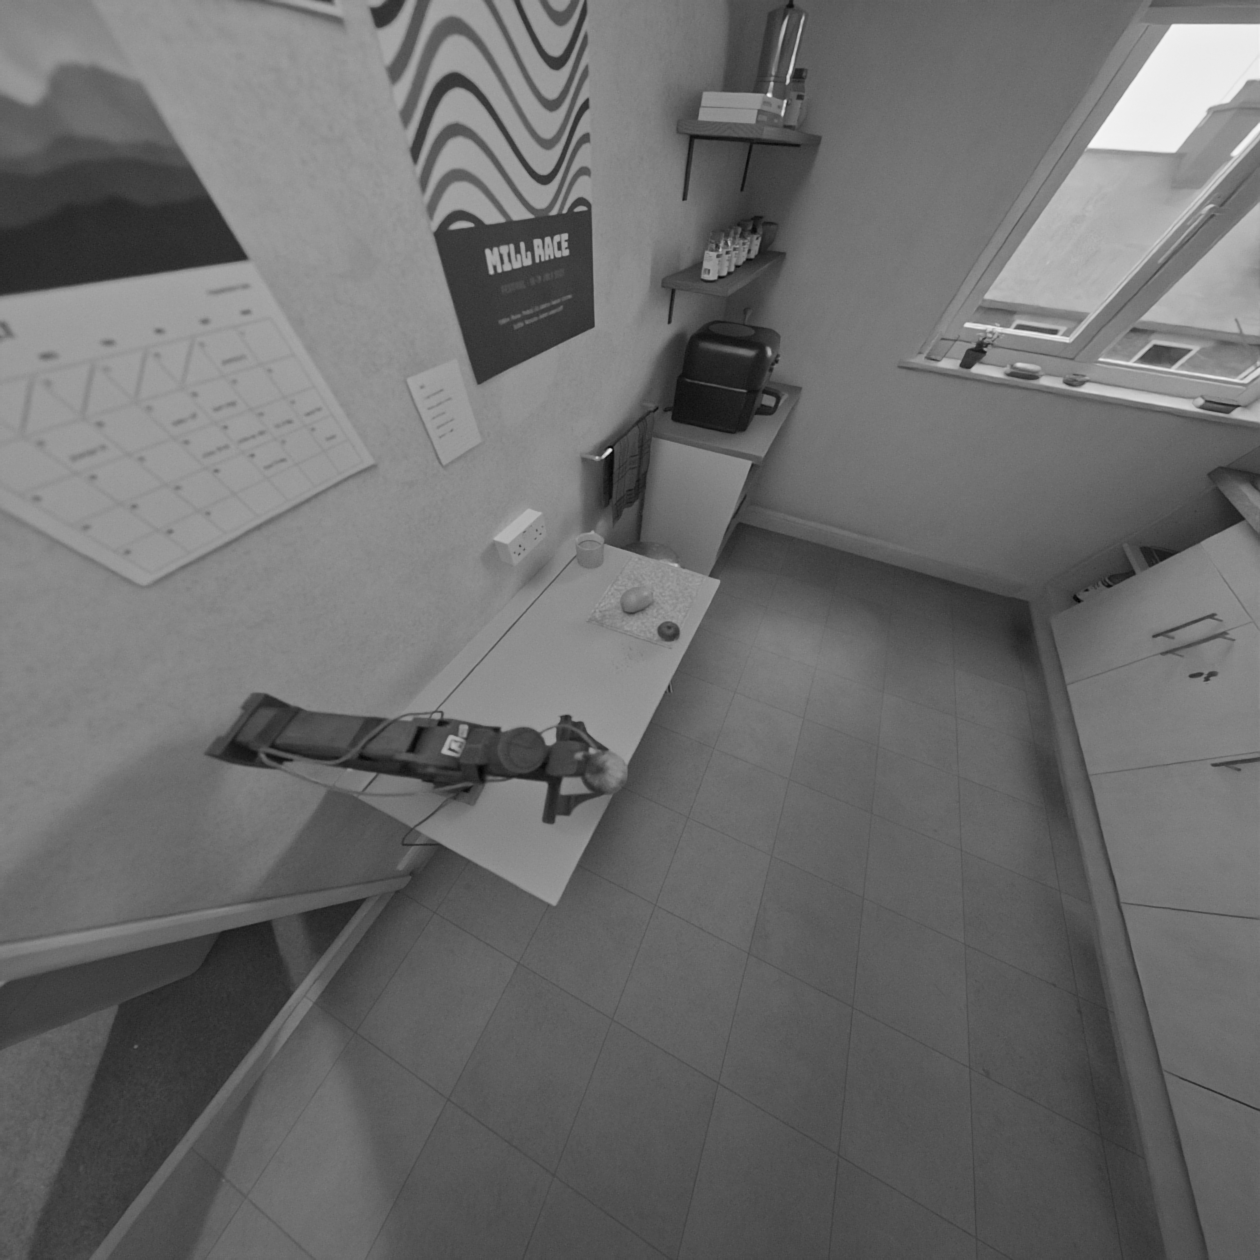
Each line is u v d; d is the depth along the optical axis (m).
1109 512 1.665
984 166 1.117
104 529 0.344
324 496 0.502
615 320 0.930
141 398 0.330
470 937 1.149
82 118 0.257
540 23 0.486
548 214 0.623
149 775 0.460
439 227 0.485
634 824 1.357
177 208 0.305
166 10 0.268
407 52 0.387
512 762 0.447
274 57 0.317
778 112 0.870
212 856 0.582
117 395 0.319
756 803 1.419
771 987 1.109
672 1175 0.900
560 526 1.139
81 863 0.437
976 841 1.371
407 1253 0.823
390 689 0.778
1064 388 1.398
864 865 1.310
